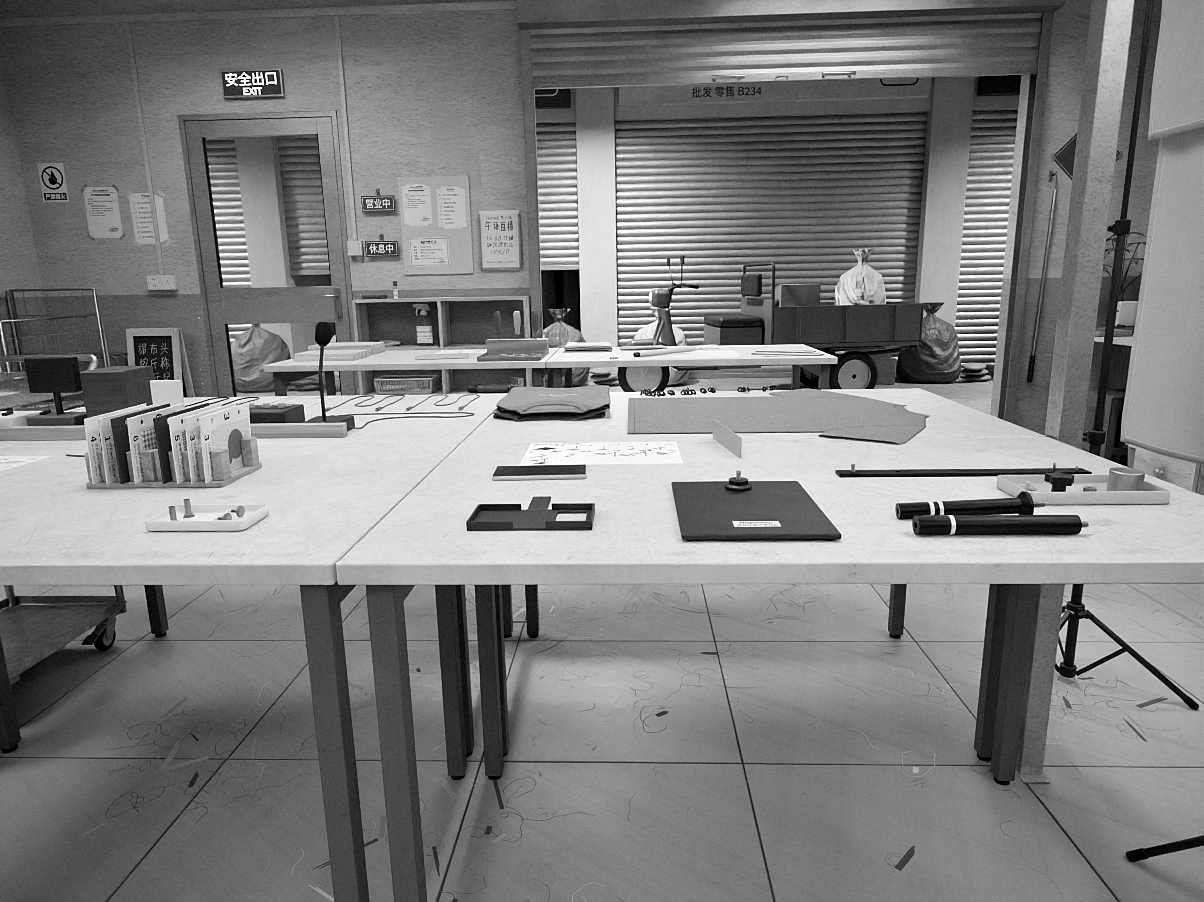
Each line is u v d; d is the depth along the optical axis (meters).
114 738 1.889
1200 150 1.573
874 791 1.642
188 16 4.351
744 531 0.967
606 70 4.273
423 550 0.953
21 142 4.558
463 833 1.542
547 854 1.480
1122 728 1.851
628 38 4.232
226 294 4.704
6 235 4.472
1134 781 1.658
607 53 4.252
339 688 0.991
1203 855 1.445
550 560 0.910
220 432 1.296
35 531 1.057
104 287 4.725
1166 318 1.684
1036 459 1.356
